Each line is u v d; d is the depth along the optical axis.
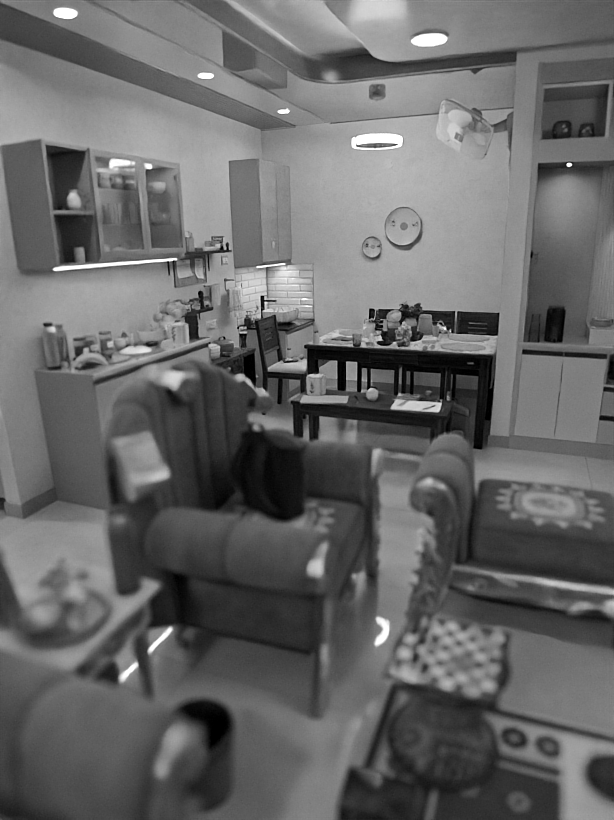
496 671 1.620
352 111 4.949
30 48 3.064
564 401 4.094
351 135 5.419
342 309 5.975
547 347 4.031
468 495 2.322
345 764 1.751
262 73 3.739
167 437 2.201
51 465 3.560
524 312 4.021
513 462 4.092
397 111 4.971
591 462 4.055
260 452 2.237
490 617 2.429
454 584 2.318
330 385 6.273
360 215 5.615
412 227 5.442
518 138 3.726
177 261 4.611
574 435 4.136
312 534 1.811
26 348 3.305
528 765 1.717
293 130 5.613
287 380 5.673
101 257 3.385
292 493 2.268
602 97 3.786
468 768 1.717
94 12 2.632
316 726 1.897
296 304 6.149
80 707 1.132
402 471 3.982
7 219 3.088
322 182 5.659
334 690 2.053
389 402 4.056
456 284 5.464
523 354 4.108
